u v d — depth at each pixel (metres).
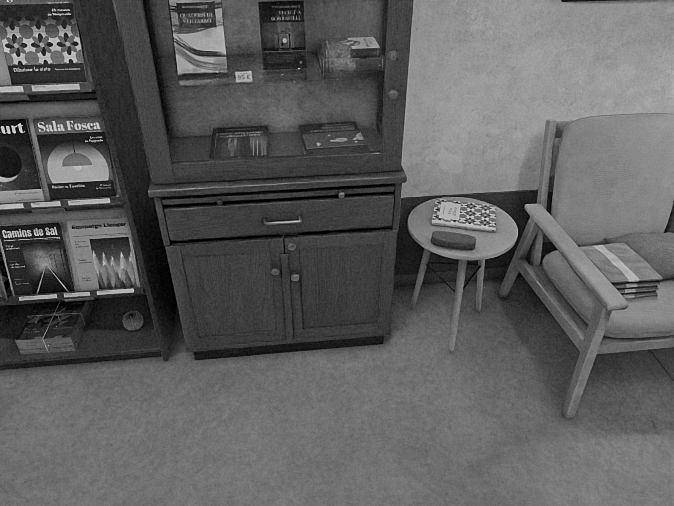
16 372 2.288
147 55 1.614
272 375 2.279
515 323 2.527
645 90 2.312
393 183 1.975
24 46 1.607
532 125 2.341
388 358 2.355
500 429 2.074
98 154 1.832
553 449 2.007
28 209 1.854
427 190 2.462
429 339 2.445
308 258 2.080
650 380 2.264
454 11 2.039
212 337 2.240
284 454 1.987
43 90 1.644
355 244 2.063
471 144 2.358
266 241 2.009
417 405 2.161
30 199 1.860
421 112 2.248
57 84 1.642
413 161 2.371
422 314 2.573
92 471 1.932
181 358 2.352
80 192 1.869
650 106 2.357
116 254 2.054
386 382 2.251
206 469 1.939
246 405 2.158
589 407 2.155
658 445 2.021
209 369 2.304
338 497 1.858
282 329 2.261
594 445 2.020
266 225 1.970
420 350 2.393
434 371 2.299
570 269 2.185
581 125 2.112
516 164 2.440
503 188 2.503
